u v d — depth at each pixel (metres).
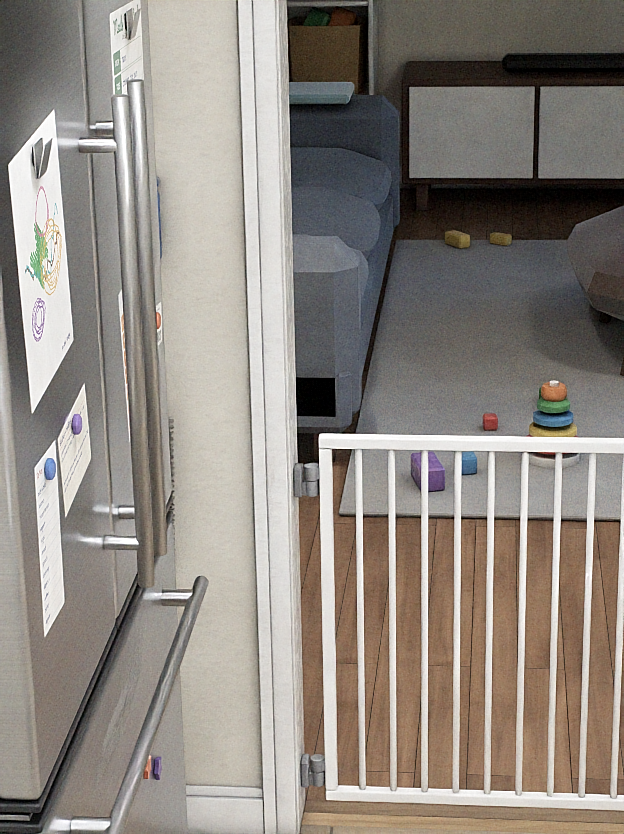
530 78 7.589
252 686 3.386
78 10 2.289
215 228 3.102
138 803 2.732
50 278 2.144
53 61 2.146
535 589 4.444
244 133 3.027
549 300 6.580
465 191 8.161
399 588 4.463
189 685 3.398
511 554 4.632
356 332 5.068
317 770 3.487
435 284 6.792
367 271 5.579
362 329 5.495
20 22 1.997
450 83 7.621
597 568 4.547
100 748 2.460
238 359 3.176
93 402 2.384
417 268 6.993
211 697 3.402
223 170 3.067
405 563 4.594
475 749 3.764
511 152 7.673
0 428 1.985
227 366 3.182
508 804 3.476
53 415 2.170
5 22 1.937
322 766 3.487
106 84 2.436
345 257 4.999
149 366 2.473
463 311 6.479
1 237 1.933
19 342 2.011
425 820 3.517
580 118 7.600
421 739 3.458
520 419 5.478
